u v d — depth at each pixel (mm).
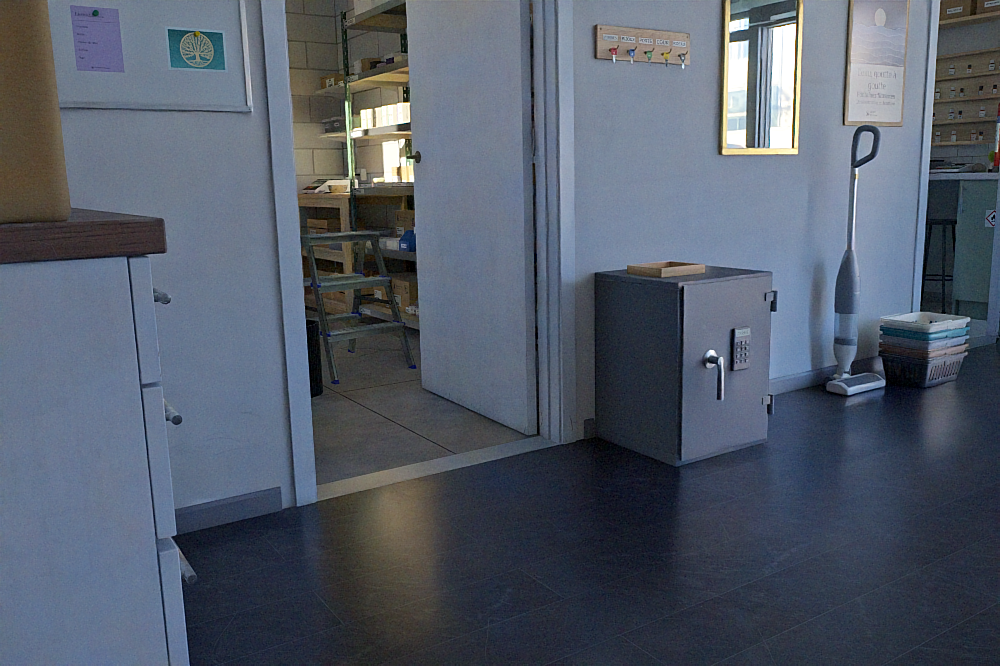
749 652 1652
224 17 2163
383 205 6174
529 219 2929
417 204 3636
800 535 2179
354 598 1905
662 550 2111
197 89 2151
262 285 2321
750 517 2301
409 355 4229
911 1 3728
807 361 3674
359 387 3873
